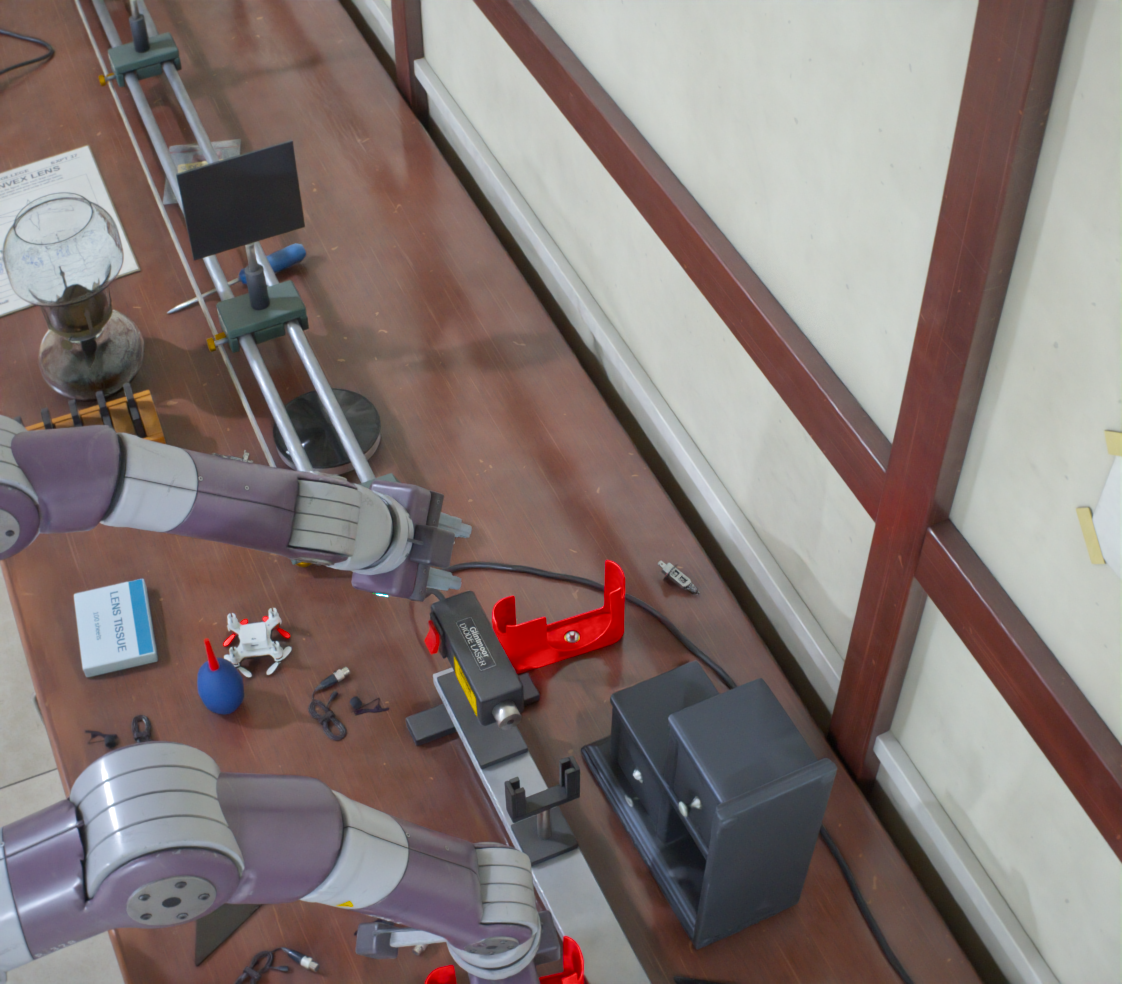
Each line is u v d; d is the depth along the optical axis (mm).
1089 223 955
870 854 1455
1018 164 974
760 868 1322
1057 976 1303
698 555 1688
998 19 928
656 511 1727
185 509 1179
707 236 1463
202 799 874
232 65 2288
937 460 1183
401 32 2162
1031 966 1313
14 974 2261
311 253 2005
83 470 1128
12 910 852
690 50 1401
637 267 1699
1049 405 1063
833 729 1538
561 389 1847
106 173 2122
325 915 1415
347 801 953
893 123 1129
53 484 1119
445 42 2074
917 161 1117
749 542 1620
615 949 1365
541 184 1902
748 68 1310
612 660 1600
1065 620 1129
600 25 1571
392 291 1957
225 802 888
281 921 1410
